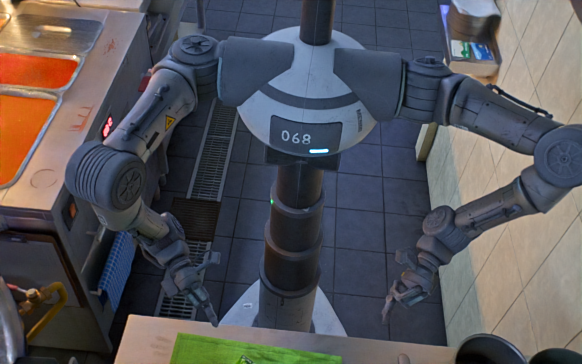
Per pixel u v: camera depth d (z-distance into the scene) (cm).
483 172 169.0
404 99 86.2
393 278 204.6
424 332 190.7
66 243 124.1
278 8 325.6
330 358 93.8
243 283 199.3
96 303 155.6
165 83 80.2
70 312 147.3
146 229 85.9
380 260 209.7
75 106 134.8
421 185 237.1
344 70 83.0
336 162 98.8
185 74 81.7
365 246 213.6
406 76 84.9
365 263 208.3
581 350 104.4
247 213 220.9
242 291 197.0
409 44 308.9
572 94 117.8
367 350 95.3
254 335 95.9
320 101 81.6
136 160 74.7
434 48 307.7
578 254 108.9
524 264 133.3
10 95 137.5
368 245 214.0
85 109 134.3
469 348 90.0
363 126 85.8
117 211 74.7
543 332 120.2
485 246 160.9
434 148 233.0
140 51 164.5
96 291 147.9
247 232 214.6
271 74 83.1
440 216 87.8
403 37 313.3
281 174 105.0
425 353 95.6
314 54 84.1
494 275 151.8
